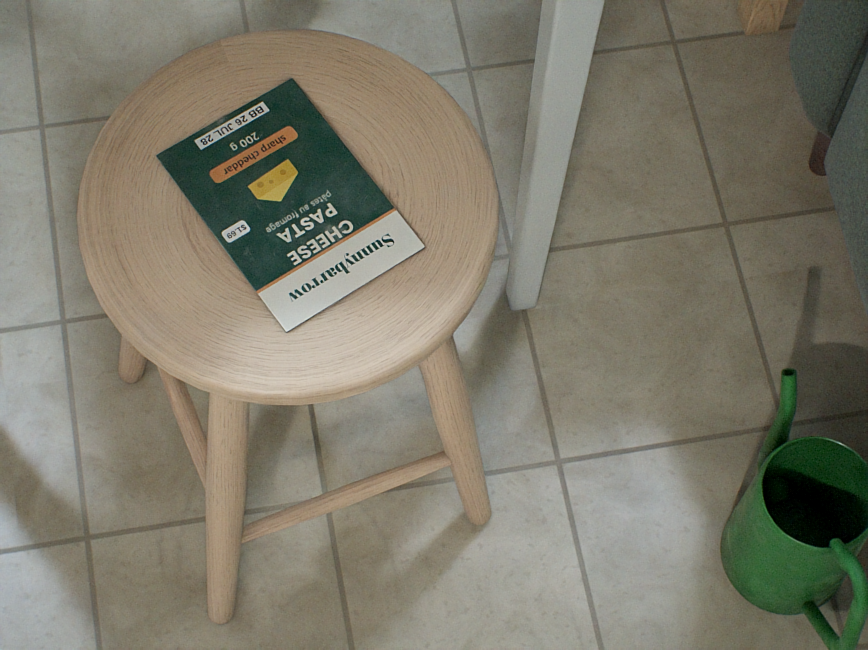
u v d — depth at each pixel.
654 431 1.869
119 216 1.424
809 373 1.905
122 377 1.856
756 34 2.083
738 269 1.954
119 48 2.038
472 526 1.817
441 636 1.767
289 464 1.836
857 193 1.731
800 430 1.877
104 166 1.442
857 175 1.725
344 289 1.403
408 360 1.385
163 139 1.457
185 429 1.654
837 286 1.951
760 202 1.991
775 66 2.068
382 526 1.812
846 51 1.719
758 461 1.800
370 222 1.429
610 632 1.777
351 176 1.446
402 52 2.053
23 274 1.913
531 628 1.775
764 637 1.781
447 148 1.464
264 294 1.399
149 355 1.382
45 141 1.983
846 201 1.764
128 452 1.834
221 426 1.490
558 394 1.882
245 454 1.537
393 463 1.841
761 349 1.915
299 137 1.460
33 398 1.854
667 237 1.967
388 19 2.071
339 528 1.809
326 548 1.800
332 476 1.832
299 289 1.402
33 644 1.746
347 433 1.853
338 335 1.390
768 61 2.070
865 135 1.691
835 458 1.730
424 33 2.065
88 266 1.406
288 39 1.501
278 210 1.430
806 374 1.905
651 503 1.836
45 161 1.972
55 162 1.972
